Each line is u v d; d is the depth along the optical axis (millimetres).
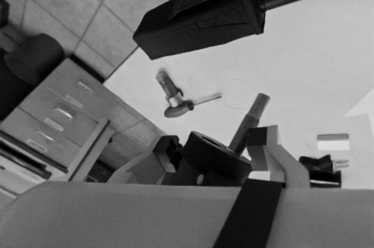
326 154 420
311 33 257
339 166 426
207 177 105
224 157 106
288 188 68
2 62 1779
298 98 339
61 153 1362
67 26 1439
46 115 1362
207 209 71
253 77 337
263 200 65
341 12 229
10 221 103
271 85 337
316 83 307
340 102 318
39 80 1610
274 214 59
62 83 1476
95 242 76
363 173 429
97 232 79
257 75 332
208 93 399
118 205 87
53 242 83
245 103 387
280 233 56
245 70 332
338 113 335
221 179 105
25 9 1440
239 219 61
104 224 81
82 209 93
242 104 392
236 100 389
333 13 232
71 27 1434
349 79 285
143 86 446
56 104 1417
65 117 1433
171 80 404
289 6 242
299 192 65
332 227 53
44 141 1318
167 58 365
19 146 1221
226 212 67
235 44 303
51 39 1558
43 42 1514
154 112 508
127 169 119
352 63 267
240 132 125
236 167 108
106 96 1662
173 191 83
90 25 1366
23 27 1594
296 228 56
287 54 289
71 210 95
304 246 52
